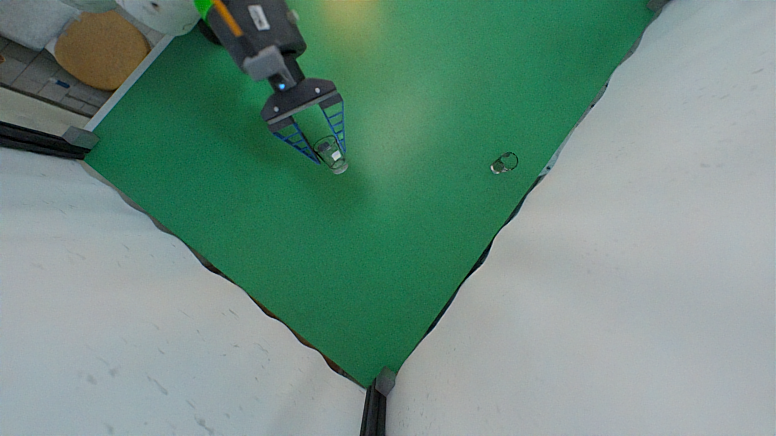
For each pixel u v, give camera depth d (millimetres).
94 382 248
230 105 553
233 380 342
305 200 537
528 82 558
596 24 569
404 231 532
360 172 542
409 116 552
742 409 127
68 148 509
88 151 540
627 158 338
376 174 541
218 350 374
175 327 352
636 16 571
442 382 361
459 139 548
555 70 561
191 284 449
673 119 312
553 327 257
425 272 525
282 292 521
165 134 547
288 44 240
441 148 546
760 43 264
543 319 276
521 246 413
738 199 191
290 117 305
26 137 450
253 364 386
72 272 329
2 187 373
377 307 519
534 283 337
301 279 524
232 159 543
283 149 545
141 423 245
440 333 475
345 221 533
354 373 509
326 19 569
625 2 574
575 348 221
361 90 556
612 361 190
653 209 250
